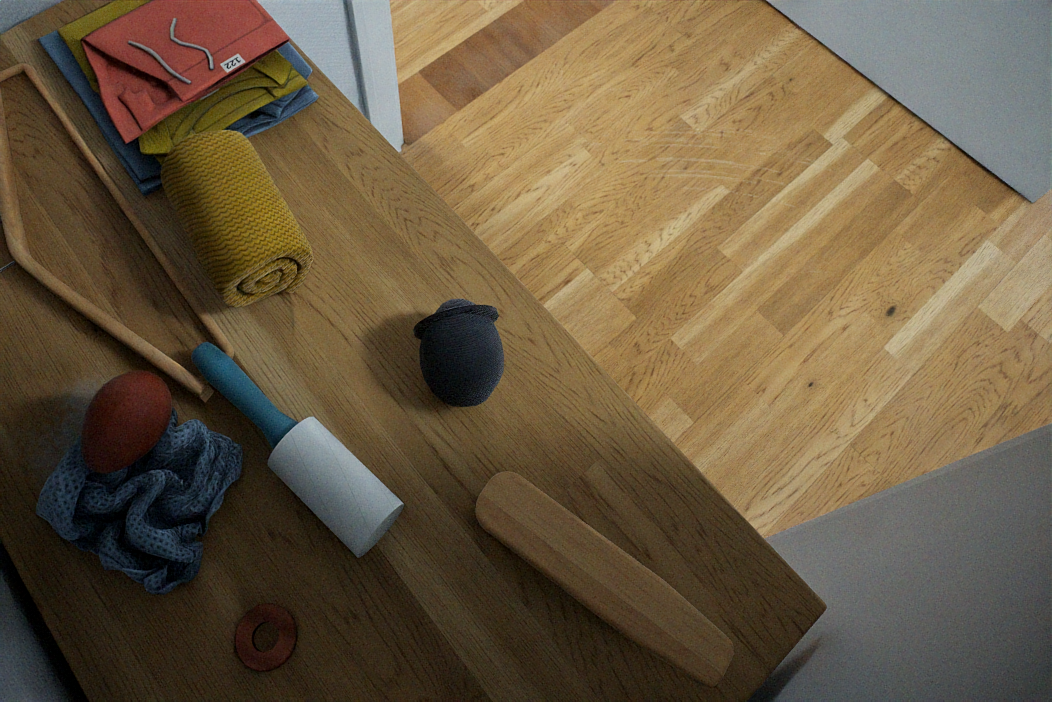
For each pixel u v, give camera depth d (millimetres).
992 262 1738
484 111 1905
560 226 1768
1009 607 451
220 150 742
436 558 666
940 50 1753
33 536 671
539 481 695
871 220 1782
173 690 621
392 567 662
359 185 826
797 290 1704
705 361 1631
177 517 660
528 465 701
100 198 817
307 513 681
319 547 669
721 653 604
